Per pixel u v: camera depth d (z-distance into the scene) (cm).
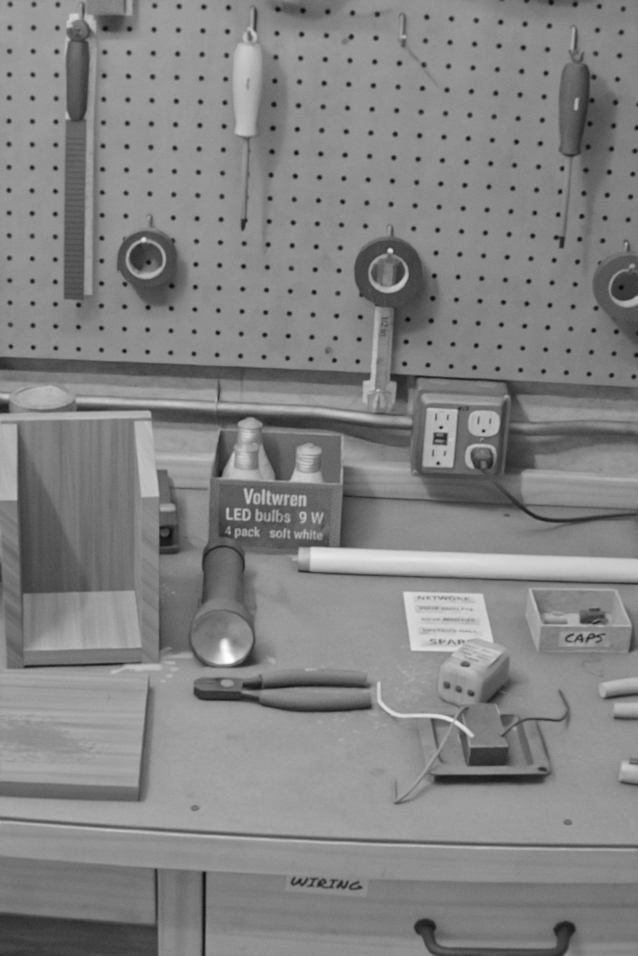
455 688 142.9
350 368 177.1
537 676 149.2
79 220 167.5
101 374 180.3
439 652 152.6
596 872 126.5
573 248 171.2
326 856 126.0
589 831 126.9
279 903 132.4
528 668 150.5
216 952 134.8
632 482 182.3
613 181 168.1
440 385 176.1
